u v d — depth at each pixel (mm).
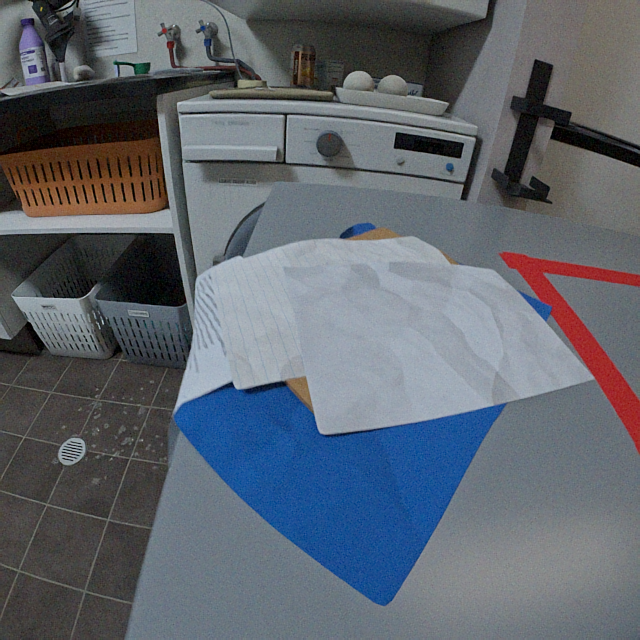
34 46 759
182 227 775
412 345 223
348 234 346
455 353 223
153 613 100
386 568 123
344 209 408
